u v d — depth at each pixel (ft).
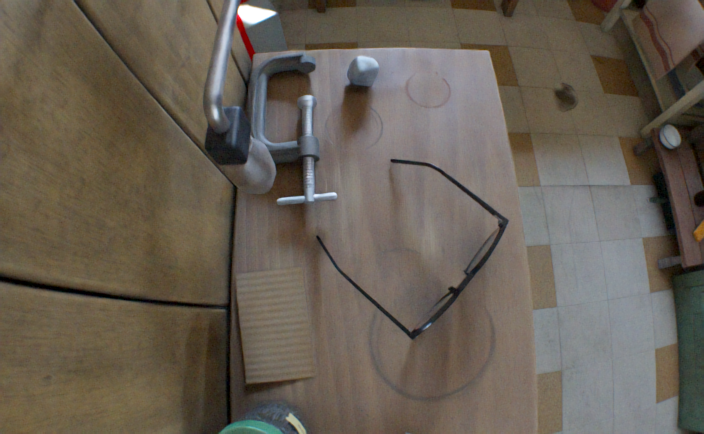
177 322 0.814
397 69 1.409
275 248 1.196
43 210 0.411
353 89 1.380
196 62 0.941
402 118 1.340
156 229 0.745
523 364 1.071
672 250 3.966
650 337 3.634
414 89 1.380
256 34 3.822
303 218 1.227
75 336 0.457
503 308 1.130
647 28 3.772
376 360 1.086
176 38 0.810
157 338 0.712
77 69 0.470
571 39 5.008
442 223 1.219
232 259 1.188
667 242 4.001
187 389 0.817
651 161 4.364
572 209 4.156
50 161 0.425
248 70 1.452
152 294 0.710
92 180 0.528
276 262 1.182
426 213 1.230
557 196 4.209
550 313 3.784
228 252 1.210
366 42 4.911
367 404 1.044
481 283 1.156
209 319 1.013
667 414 3.296
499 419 1.018
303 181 1.267
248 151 0.828
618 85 4.755
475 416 1.025
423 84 1.387
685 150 3.814
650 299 3.782
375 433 1.015
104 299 0.550
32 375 0.348
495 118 1.342
